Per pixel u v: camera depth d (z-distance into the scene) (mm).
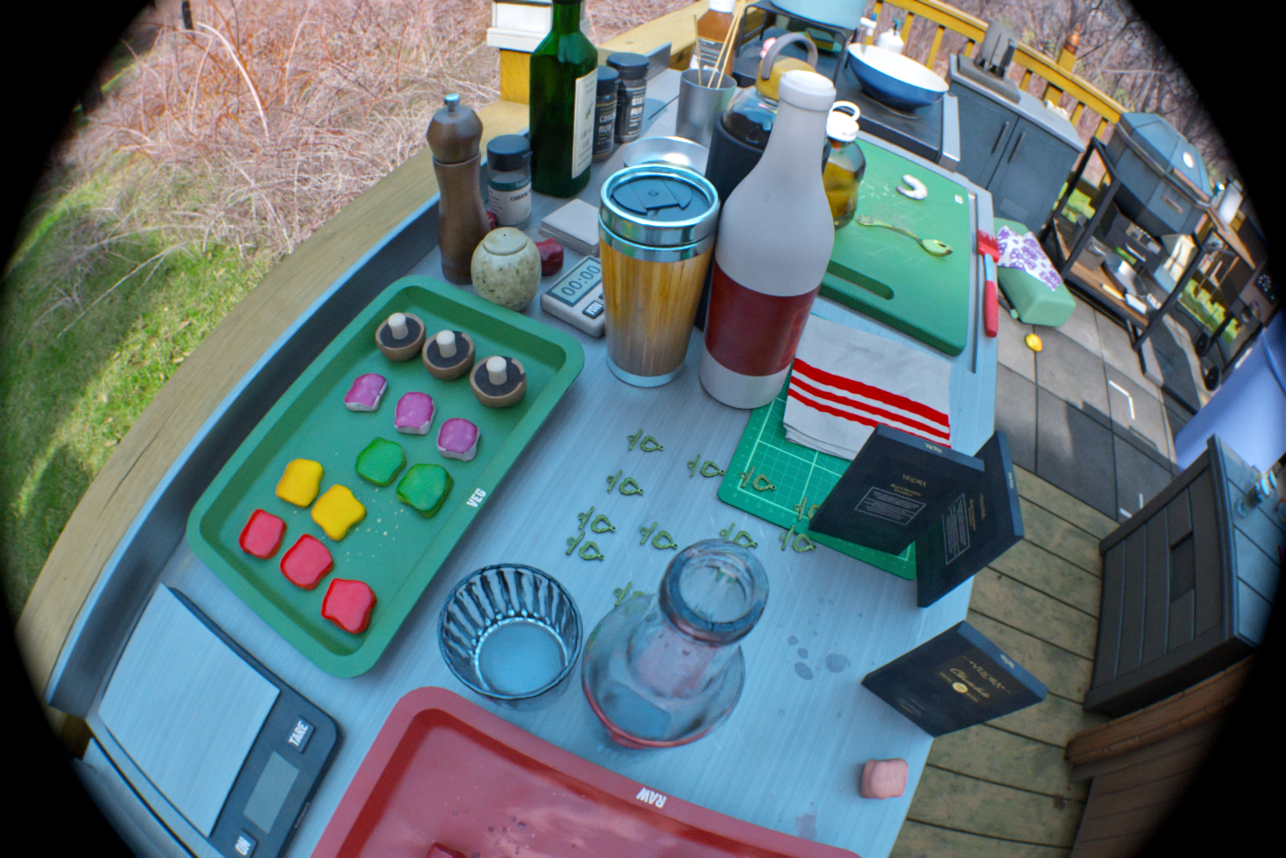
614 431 495
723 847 318
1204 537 958
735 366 471
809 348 553
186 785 267
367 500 435
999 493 343
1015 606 1383
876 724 376
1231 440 1413
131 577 337
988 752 1152
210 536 384
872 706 384
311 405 466
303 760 307
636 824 327
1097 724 1171
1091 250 2049
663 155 696
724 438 501
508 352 525
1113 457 1732
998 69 1844
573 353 497
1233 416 1397
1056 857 948
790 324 429
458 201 498
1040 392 1849
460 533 401
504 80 791
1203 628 829
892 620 423
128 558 331
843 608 426
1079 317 2166
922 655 318
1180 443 1767
